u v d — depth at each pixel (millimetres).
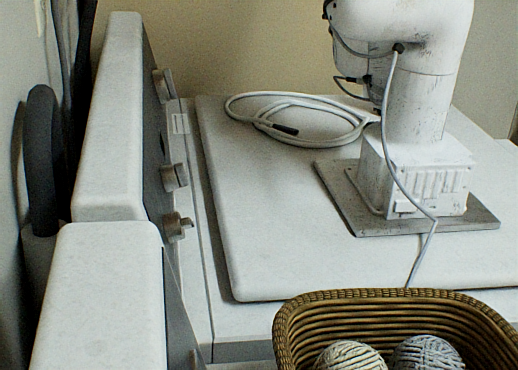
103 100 714
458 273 695
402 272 688
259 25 1229
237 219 766
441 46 710
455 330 564
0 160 547
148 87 873
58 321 383
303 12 1231
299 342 539
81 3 1258
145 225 485
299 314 528
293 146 968
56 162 693
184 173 738
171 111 1134
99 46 1197
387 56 802
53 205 594
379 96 880
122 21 1035
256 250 709
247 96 1153
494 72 1985
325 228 760
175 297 482
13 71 609
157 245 473
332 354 512
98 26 1179
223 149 943
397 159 746
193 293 674
